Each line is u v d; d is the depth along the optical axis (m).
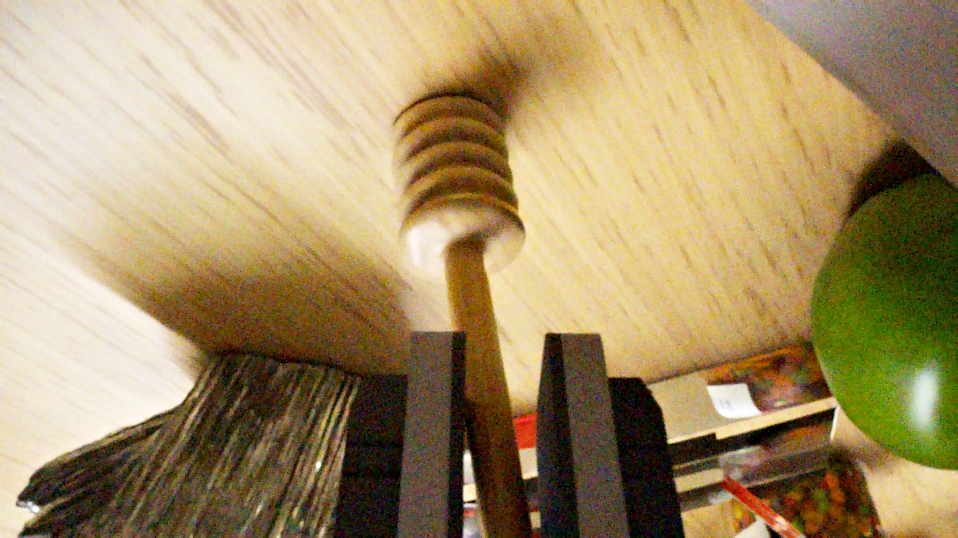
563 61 0.139
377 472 0.094
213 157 0.146
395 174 0.144
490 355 0.120
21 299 0.170
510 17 0.131
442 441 0.092
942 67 0.062
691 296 0.202
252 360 0.196
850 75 0.066
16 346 0.183
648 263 0.189
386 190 0.159
